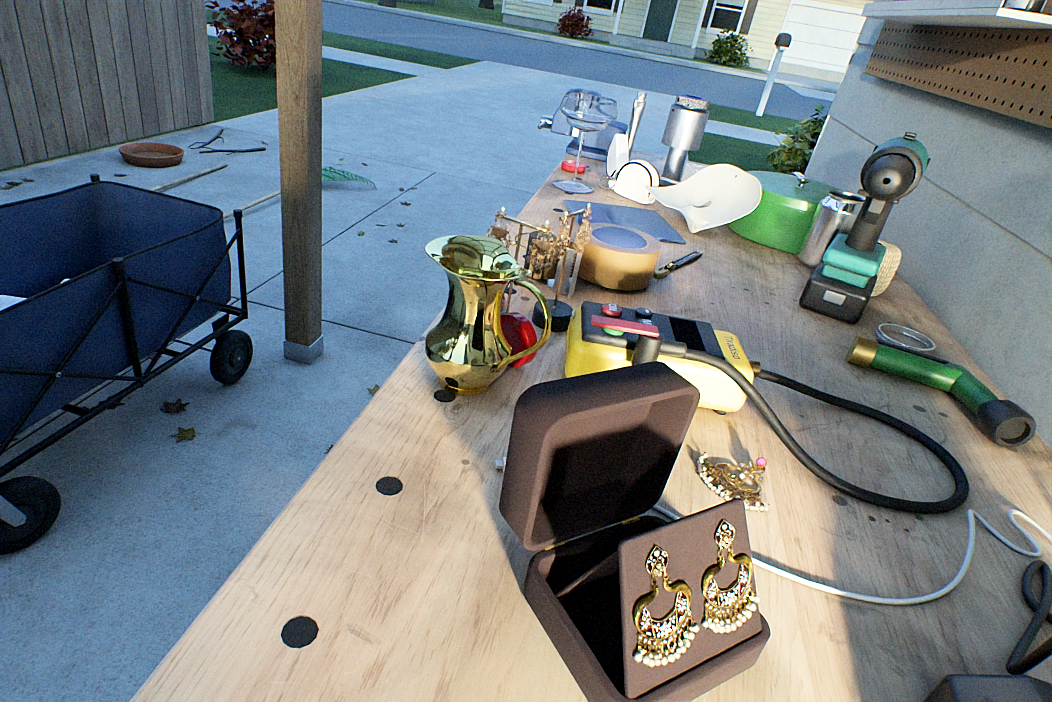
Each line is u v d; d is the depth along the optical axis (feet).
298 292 6.631
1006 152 2.718
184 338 7.126
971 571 1.458
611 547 1.312
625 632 0.980
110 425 5.723
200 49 14.334
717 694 1.097
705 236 3.420
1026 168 2.548
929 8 2.893
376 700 1.001
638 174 3.749
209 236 5.570
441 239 1.696
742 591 1.102
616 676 1.087
